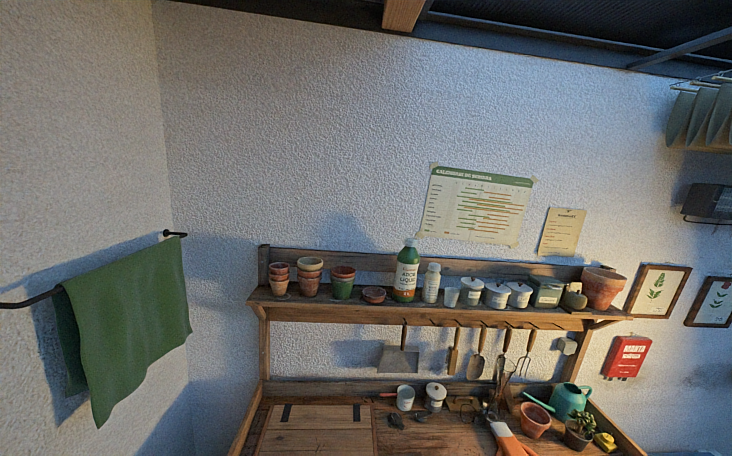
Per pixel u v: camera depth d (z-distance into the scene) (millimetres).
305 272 942
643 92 1028
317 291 1035
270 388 1161
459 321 1187
